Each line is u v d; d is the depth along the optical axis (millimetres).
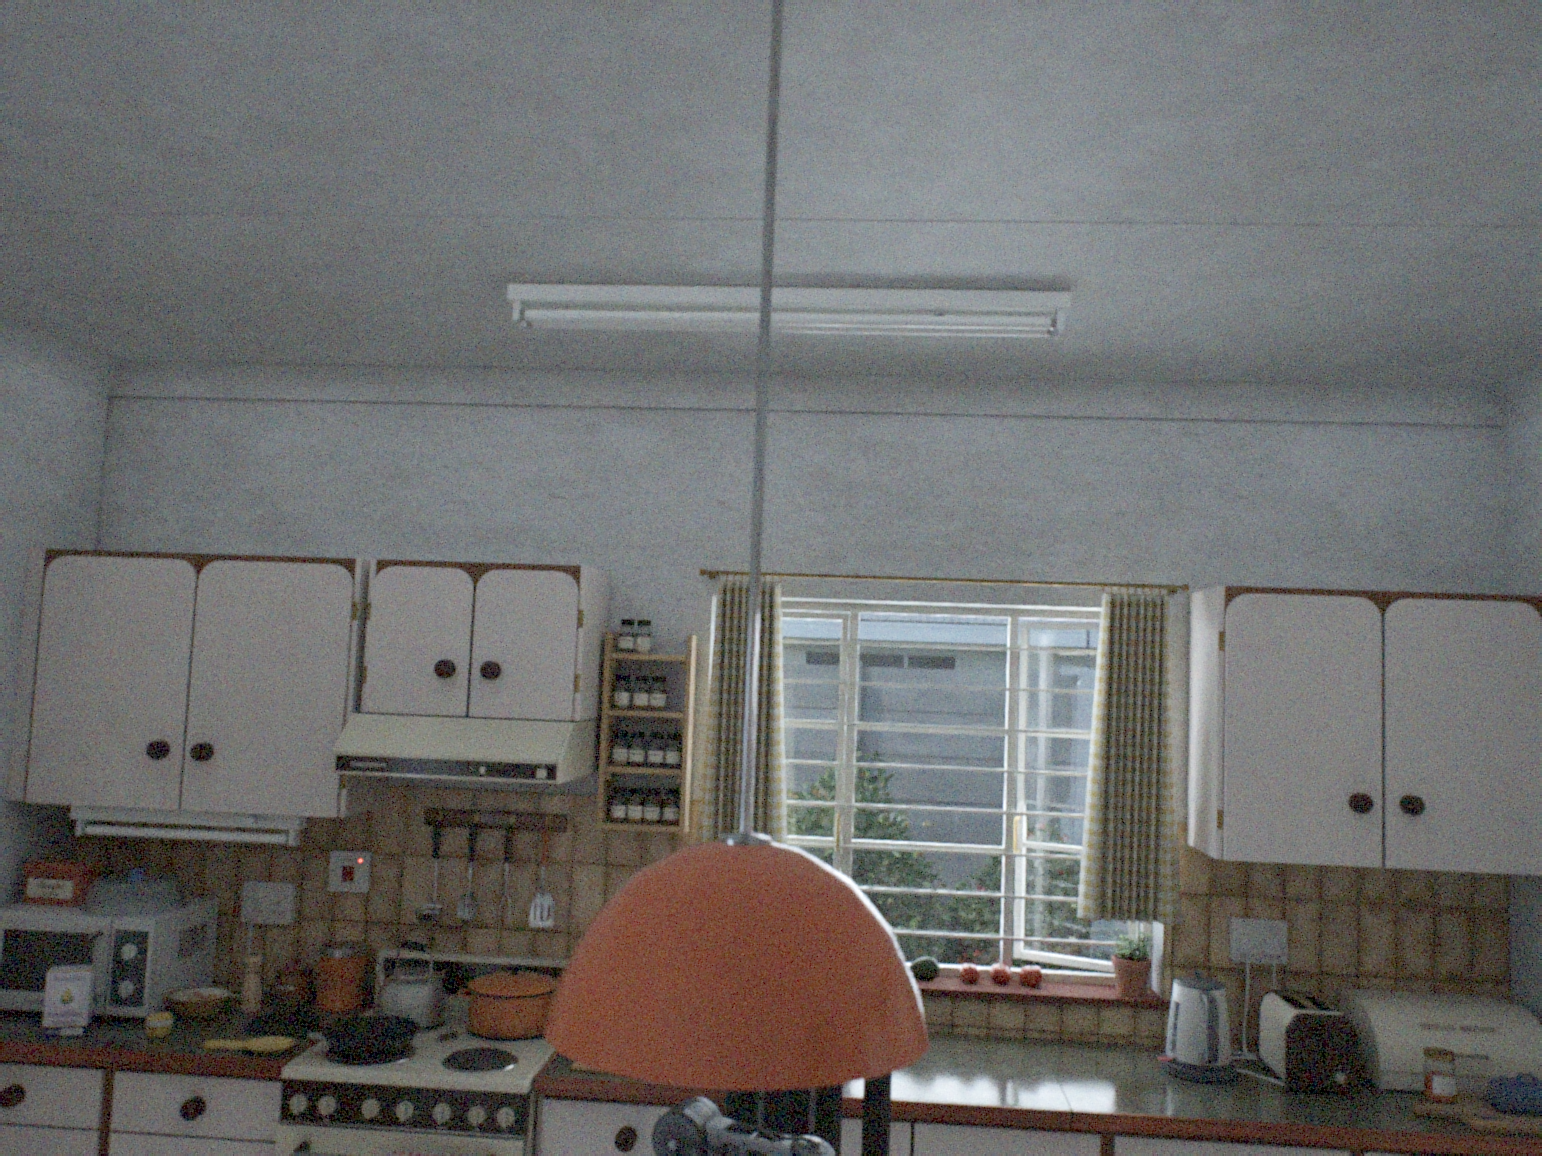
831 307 2818
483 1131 2964
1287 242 2425
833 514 3669
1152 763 3454
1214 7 1605
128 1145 3084
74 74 1912
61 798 3431
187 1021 3340
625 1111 3002
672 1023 1092
